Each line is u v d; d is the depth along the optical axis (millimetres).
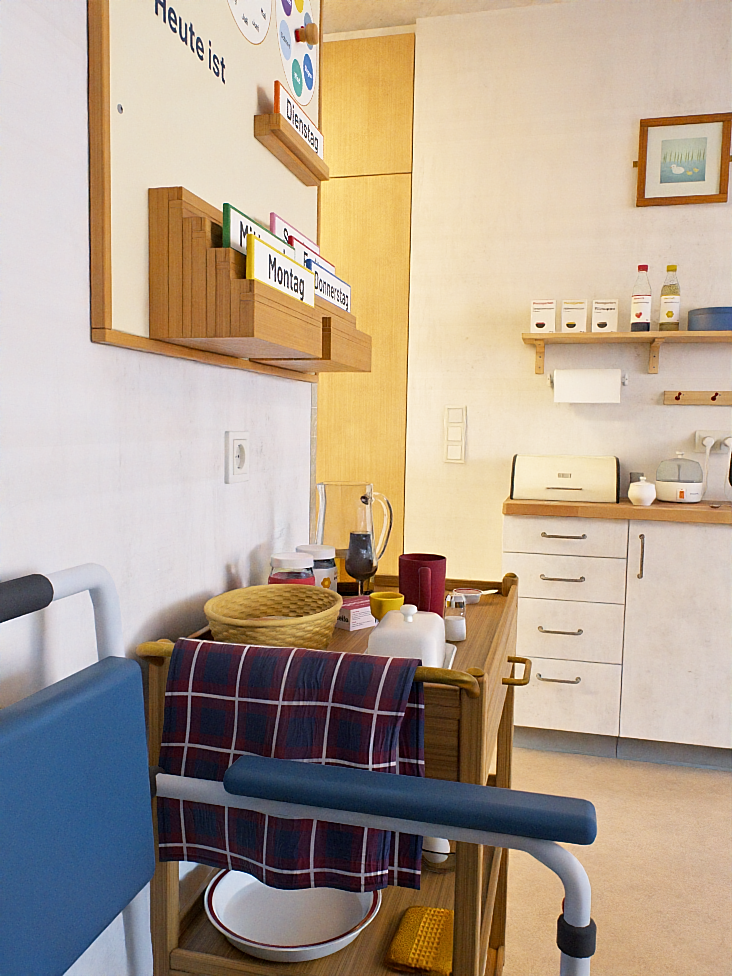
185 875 1137
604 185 2876
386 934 1051
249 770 786
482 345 3028
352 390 3170
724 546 2498
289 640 964
